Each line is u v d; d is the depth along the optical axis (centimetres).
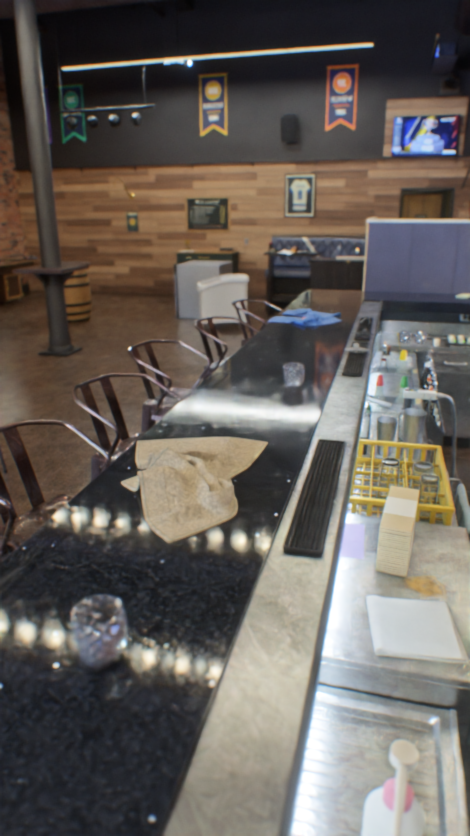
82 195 1193.2
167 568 109.0
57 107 1146.6
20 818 63.6
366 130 1015.0
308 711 77.6
